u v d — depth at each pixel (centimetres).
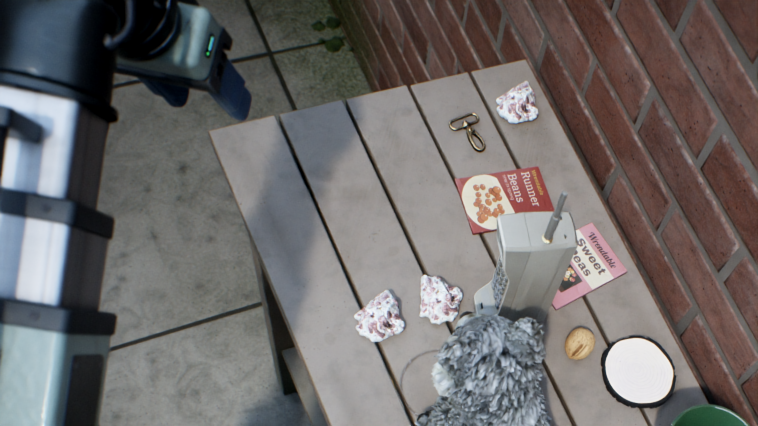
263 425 176.6
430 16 159.6
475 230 115.2
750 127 90.7
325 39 211.7
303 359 104.7
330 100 206.1
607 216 121.0
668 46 98.4
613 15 106.5
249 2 210.9
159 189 189.2
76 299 59.0
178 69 68.7
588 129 121.4
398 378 106.3
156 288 181.5
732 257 101.7
